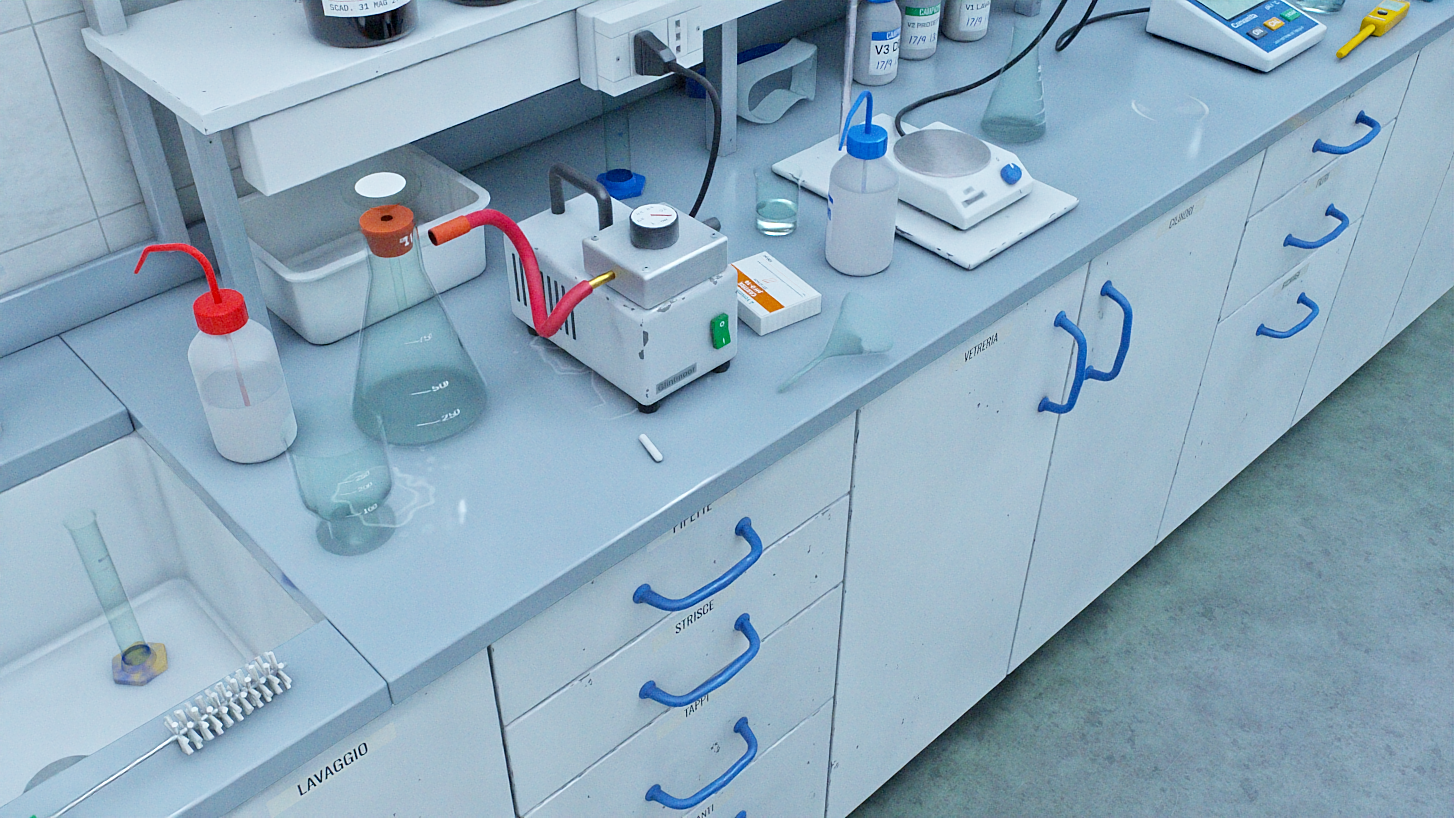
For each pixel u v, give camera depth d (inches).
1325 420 104.16
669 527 45.58
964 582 68.02
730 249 57.56
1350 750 79.93
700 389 49.93
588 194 52.25
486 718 44.83
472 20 48.33
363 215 44.24
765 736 60.27
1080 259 58.06
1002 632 75.18
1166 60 72.35
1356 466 99.93
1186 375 76.62
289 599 43.63
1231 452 89.60
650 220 46.35
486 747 45.61
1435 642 86.50
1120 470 76.31
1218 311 75.41
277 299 52.40
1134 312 67.13
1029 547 72.03
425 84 48.18
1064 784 78.12
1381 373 108.83
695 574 49.78
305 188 55.52
